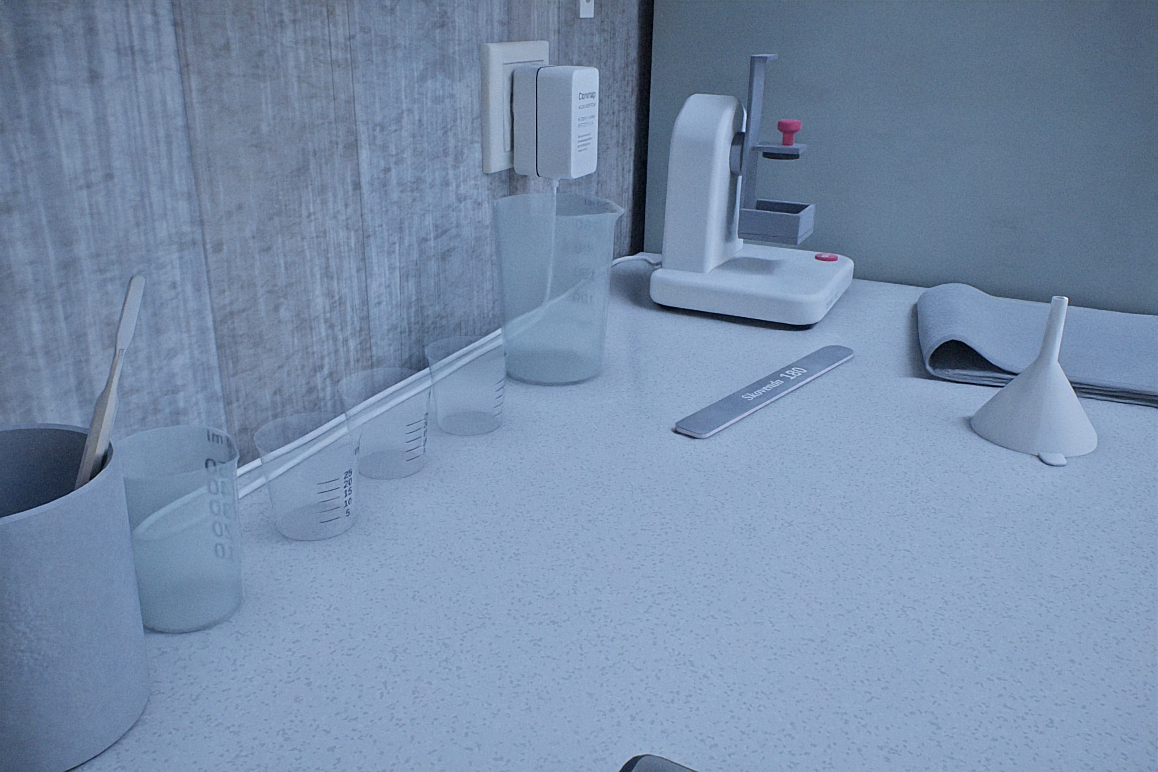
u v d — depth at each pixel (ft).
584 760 0.939
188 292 1.414
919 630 1.143
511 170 2.208
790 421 1.716
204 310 1.447
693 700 1.023
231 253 1.477
